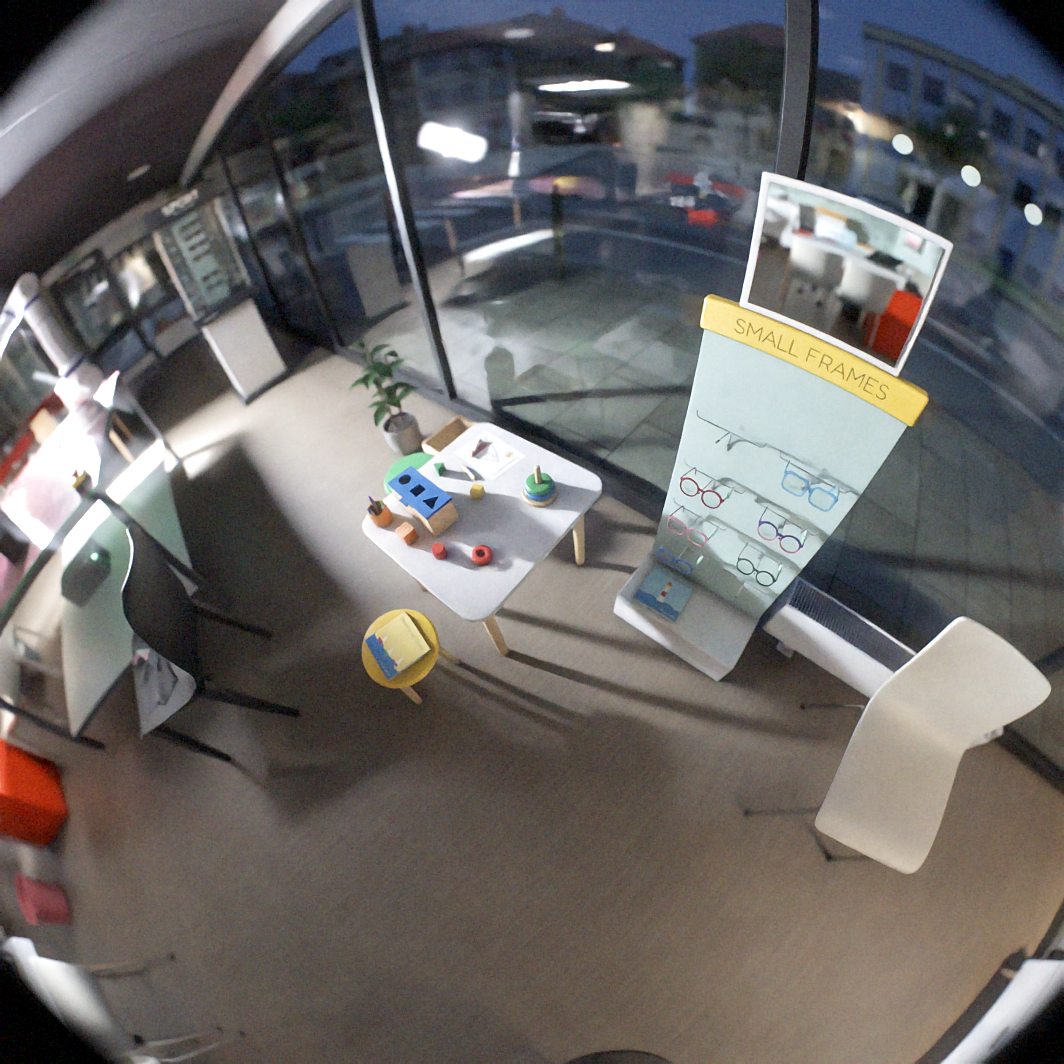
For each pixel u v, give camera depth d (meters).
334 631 1.464
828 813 0.619
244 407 2.616
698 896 0.840
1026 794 0.637
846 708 0.862
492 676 1.337
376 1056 0.445
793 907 0.748
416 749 1.189
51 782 0.758
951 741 0.611
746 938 0.717
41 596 1.620
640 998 0.636
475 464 1.303
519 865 0.954
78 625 1.226
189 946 0.567
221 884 0.801
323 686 1.326
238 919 0.724
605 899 0.870
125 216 2.465
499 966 0.739
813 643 1.104
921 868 0.678
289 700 1.288
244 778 1.086
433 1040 0.531
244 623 1.311
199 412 2.730
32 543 0.703
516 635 1.424
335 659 1.392
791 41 0.278
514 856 0.972
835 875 0.779
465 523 1.161
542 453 1.312
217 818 0.969
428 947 0.773
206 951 0.582
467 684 1.324
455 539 1.129
